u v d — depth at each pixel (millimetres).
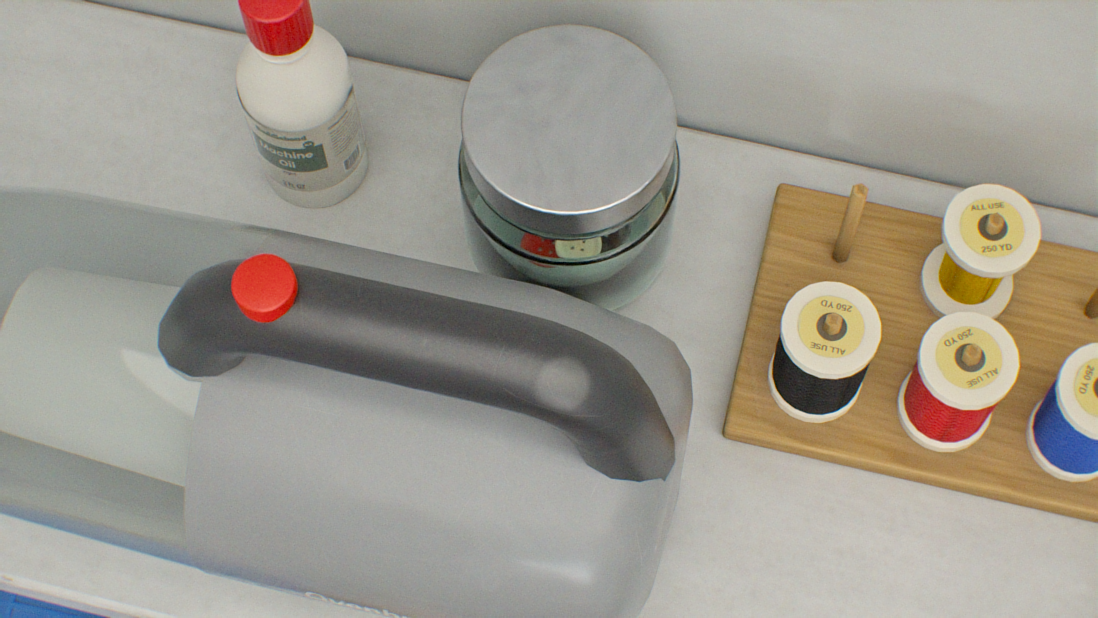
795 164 658
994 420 610
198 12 679
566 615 526
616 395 480
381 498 514
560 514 510
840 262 630
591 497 511
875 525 610
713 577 604
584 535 512
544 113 576
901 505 612
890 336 621
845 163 659
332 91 595
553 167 569
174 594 603
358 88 671
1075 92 587
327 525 520
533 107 577
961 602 600
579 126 574
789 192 641
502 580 519
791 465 617
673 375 535
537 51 584
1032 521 610
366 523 517
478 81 580
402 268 545
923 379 572
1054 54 571
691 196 654
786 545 607
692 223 650
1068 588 601
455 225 651
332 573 531
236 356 499
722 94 643
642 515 516
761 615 599
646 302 639
